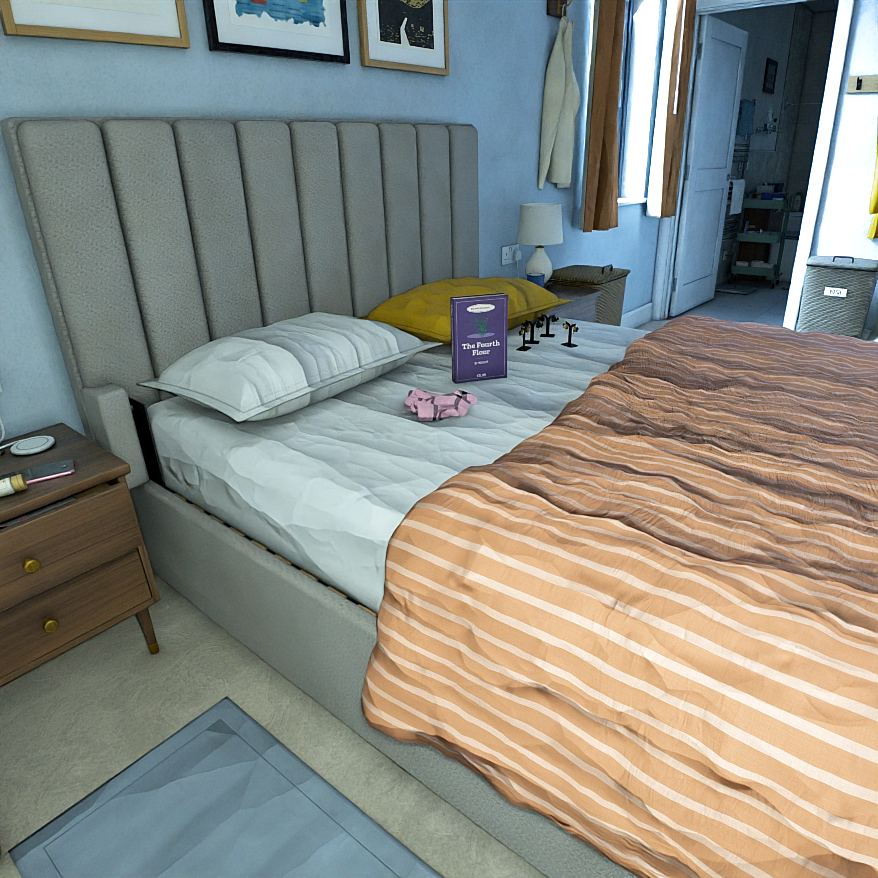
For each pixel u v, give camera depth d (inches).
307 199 74.82
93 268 58.00
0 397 59.12
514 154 112.82
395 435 54.69
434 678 36.16
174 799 47.41
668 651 27.78
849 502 36.58
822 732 23.65
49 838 44.37
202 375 57.86
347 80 80.83
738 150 196.65
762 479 40.30
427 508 38.27
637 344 66.24
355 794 47.93
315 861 42.86
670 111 146.23
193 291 66.51
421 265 94.66
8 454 56.39
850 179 139.90
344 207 80.43
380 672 38.21
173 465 62.36
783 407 50.21
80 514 50.08
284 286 75.45
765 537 33.88
